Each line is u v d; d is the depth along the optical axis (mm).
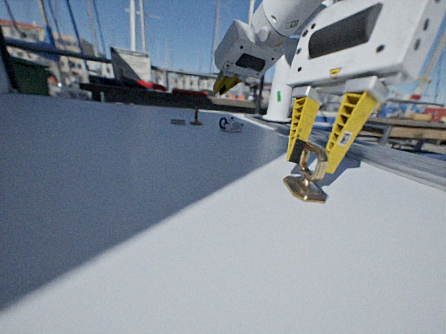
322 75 217
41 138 325
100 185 198
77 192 182
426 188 295
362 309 105
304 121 245
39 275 104
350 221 184
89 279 104
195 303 97
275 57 416
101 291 99
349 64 193
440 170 342
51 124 427
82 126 443
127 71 1742
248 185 237
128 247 126
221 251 132
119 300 95
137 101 1389
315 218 183
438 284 127
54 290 98
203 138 459
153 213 163
